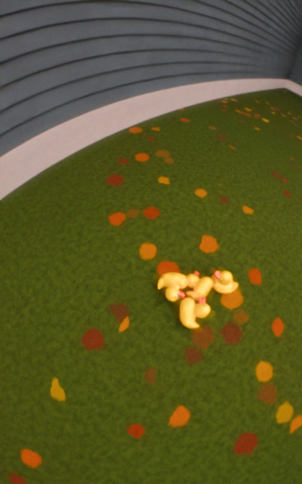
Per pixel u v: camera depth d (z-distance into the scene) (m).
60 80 0.676
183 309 0.585
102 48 0.672
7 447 0.364
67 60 0.617
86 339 0.583
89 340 0.582
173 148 1.085
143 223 0.806
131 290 0.670
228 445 0.421
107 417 0.468
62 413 0.461
